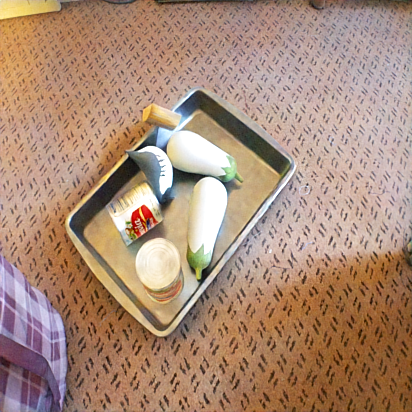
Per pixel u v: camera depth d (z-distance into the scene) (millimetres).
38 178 811
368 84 925
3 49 1000
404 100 905
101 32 1012
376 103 898
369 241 742
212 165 757
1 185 804
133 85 921
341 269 718
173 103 895
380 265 720
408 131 862
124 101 900
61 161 829
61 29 1025
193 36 996
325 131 859
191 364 648
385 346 652
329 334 666
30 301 541
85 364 645
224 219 765
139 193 700
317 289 702
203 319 682
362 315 679
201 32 1003
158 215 712
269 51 971
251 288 705
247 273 718
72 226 718
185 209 775
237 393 626
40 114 889
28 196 791
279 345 660
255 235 749
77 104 899
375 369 635
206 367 645
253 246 741
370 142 847
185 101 838
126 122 872
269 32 1004
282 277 714
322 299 694
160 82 924
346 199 783
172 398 623
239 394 625
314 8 1055
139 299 696
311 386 628
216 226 704
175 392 627
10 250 738
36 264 725
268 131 858
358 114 882
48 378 499
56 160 830
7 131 869
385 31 1021
